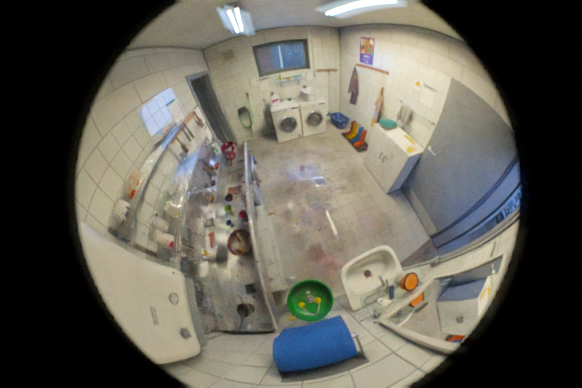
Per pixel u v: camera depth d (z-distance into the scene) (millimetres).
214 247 1028
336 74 2562
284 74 2357
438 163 1150
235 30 936
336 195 2216
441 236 1246
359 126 2904
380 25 746
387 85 1546
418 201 1695
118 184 278
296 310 692
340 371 141
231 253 1102
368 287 815
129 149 363
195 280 692
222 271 971
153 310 129
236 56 1701
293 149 3003
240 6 330
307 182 2433
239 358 266
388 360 106
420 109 1190
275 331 675
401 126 1706
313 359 178
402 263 1420
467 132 558
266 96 2680
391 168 1790
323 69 2400
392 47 934
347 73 2322
